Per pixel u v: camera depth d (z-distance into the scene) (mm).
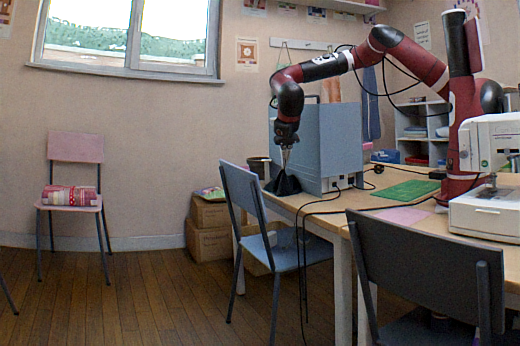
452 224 635
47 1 1930
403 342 508
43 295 897
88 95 1871
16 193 1390
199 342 879
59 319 773
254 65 2616
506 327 468
